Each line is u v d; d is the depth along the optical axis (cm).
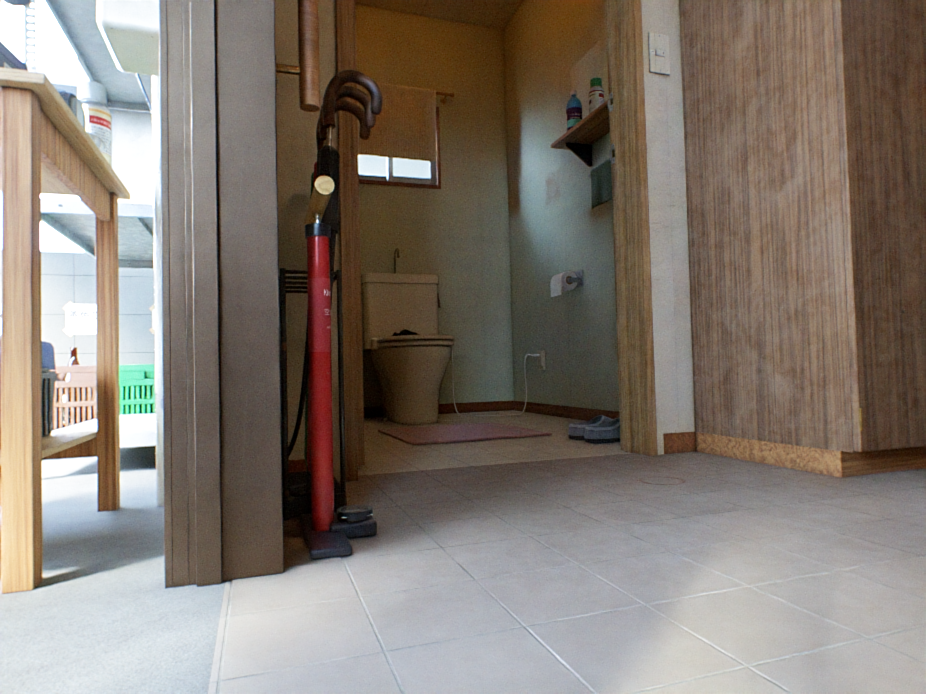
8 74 76.9
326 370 98.7
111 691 52.0
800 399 147.1
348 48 152.3
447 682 52.1
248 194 81.8
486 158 379.0
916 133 142.0
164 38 79.1
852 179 134.7
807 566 78.9
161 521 112.3
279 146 147.1
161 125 78.6
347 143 151.3
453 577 78.2
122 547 95.9
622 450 189.4
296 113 148.7
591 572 78.8
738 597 69.2
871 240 135.9
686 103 184.4
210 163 79.3
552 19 322.4
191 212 79.4
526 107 354.8
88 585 78.7
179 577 77.3
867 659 54.2
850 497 117.5
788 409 150.5
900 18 141.7
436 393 300.5
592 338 288.4
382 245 355.3
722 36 169.9
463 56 376.6
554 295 300.5
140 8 106.5
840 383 136.9
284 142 147.5
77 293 303.9
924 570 76.4
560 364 319.4
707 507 112.4
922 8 144.3
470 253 373.0
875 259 136.1
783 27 150.3
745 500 117.2
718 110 171.7
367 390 349.2
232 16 82.0
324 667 55.3
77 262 304.4
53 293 300.5
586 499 121.6
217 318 78.9
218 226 80.4
